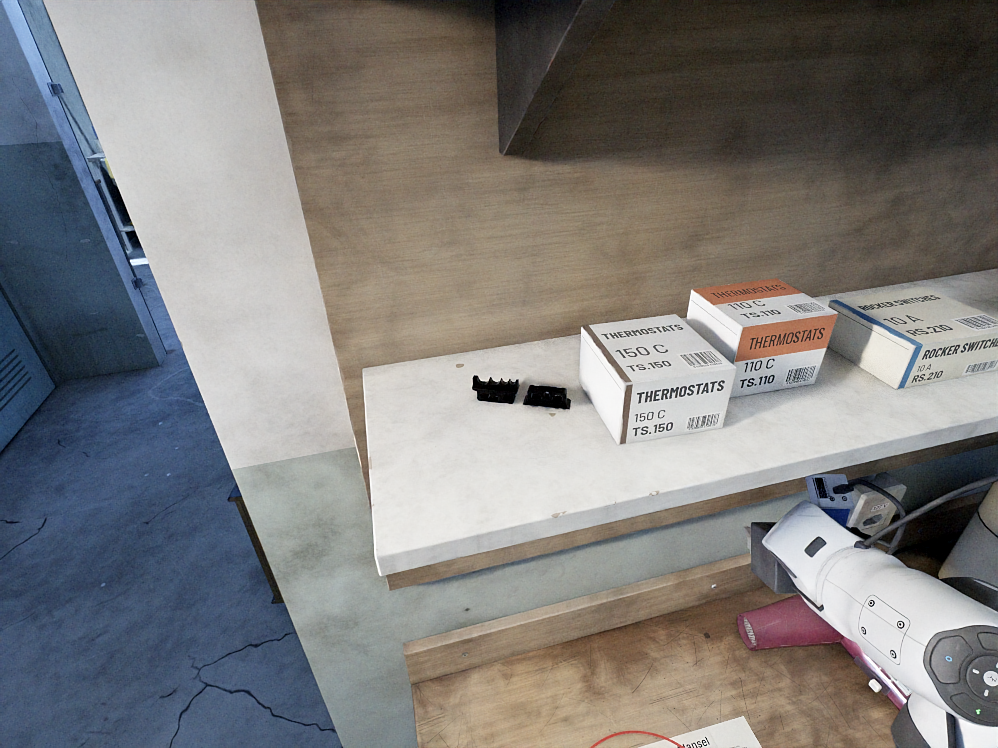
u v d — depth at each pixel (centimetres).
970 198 54.7
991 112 50.1
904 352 40.1
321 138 37.0
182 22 33.4
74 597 188.4
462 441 37.7
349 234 40.8
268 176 39.0
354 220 40.4
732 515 75.7
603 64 39.2
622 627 79.8
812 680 72.4
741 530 78.2
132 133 35.6
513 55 33.3
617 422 36.2
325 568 60.6
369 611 66.3
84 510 224.5
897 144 49.2
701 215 47.8
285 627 175.9
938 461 82.4
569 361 46.6
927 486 85.4
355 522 58.3
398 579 62.0
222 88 35.6
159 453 255.0
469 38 36.2
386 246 42.0
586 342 40.4
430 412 40.8
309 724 150.4
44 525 218.1
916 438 37.0
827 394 41.1
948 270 59.2
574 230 45.4
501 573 69.1
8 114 248.8
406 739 84.1
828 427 37.7
